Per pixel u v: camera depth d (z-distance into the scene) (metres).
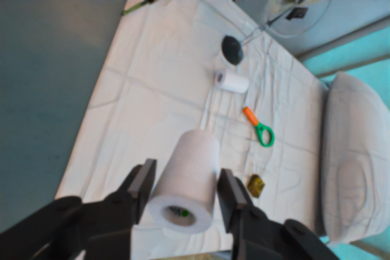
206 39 0.364
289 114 0.525
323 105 0.658
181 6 0.334
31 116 0.211
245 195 0.091
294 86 0.549
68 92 0.233
